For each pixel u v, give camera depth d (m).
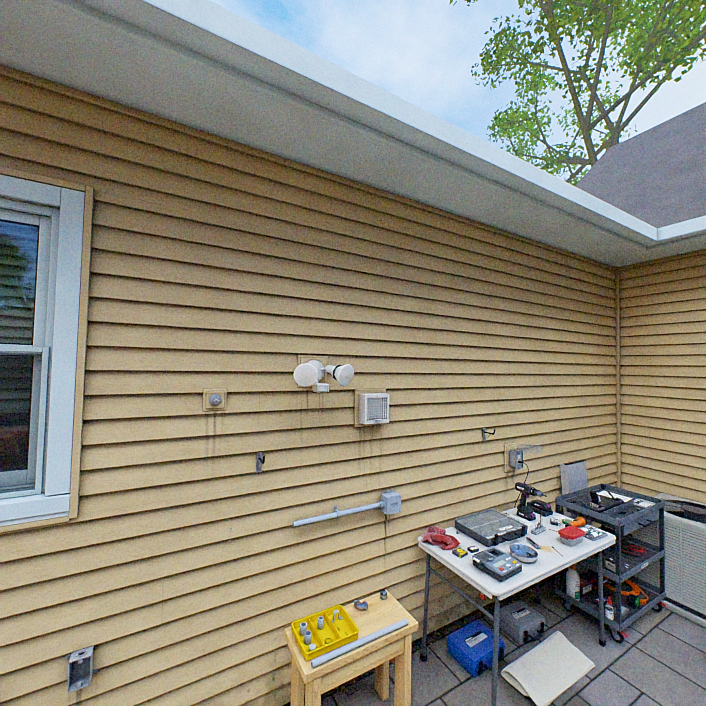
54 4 1.042
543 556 1.967
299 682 1.608
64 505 1.319
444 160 1.830
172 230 1.540
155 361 1.496
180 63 1.250
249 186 1.715
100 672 1.382
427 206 2.303
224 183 1.652
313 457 1.856
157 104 1.452
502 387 2.668
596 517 2.356
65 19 1.097
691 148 3.858
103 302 1.415
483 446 2.538
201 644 1.563
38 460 1.307
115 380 1.426
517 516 2.491
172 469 1.523
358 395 1.986
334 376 1.805
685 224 2.757
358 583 1.984
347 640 1.583
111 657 1.394
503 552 1.899
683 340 3.131
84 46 1.190
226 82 1.331
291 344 1.809
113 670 1.402
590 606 2.445
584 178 5.329
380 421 1.977
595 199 2.405
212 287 1.629
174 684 1.501
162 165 1.521
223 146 1.669
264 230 1.747
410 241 2.231
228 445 1.640
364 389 2.008
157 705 1.473
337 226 1.961
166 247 1.529
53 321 1.345
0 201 1.277
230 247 1.658
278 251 1.781
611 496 2.704
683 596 2.530
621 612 2.346
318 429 1.883
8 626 1.248
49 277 1.342
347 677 1.535
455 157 1.809
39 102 1.320
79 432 1.346
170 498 1.513
